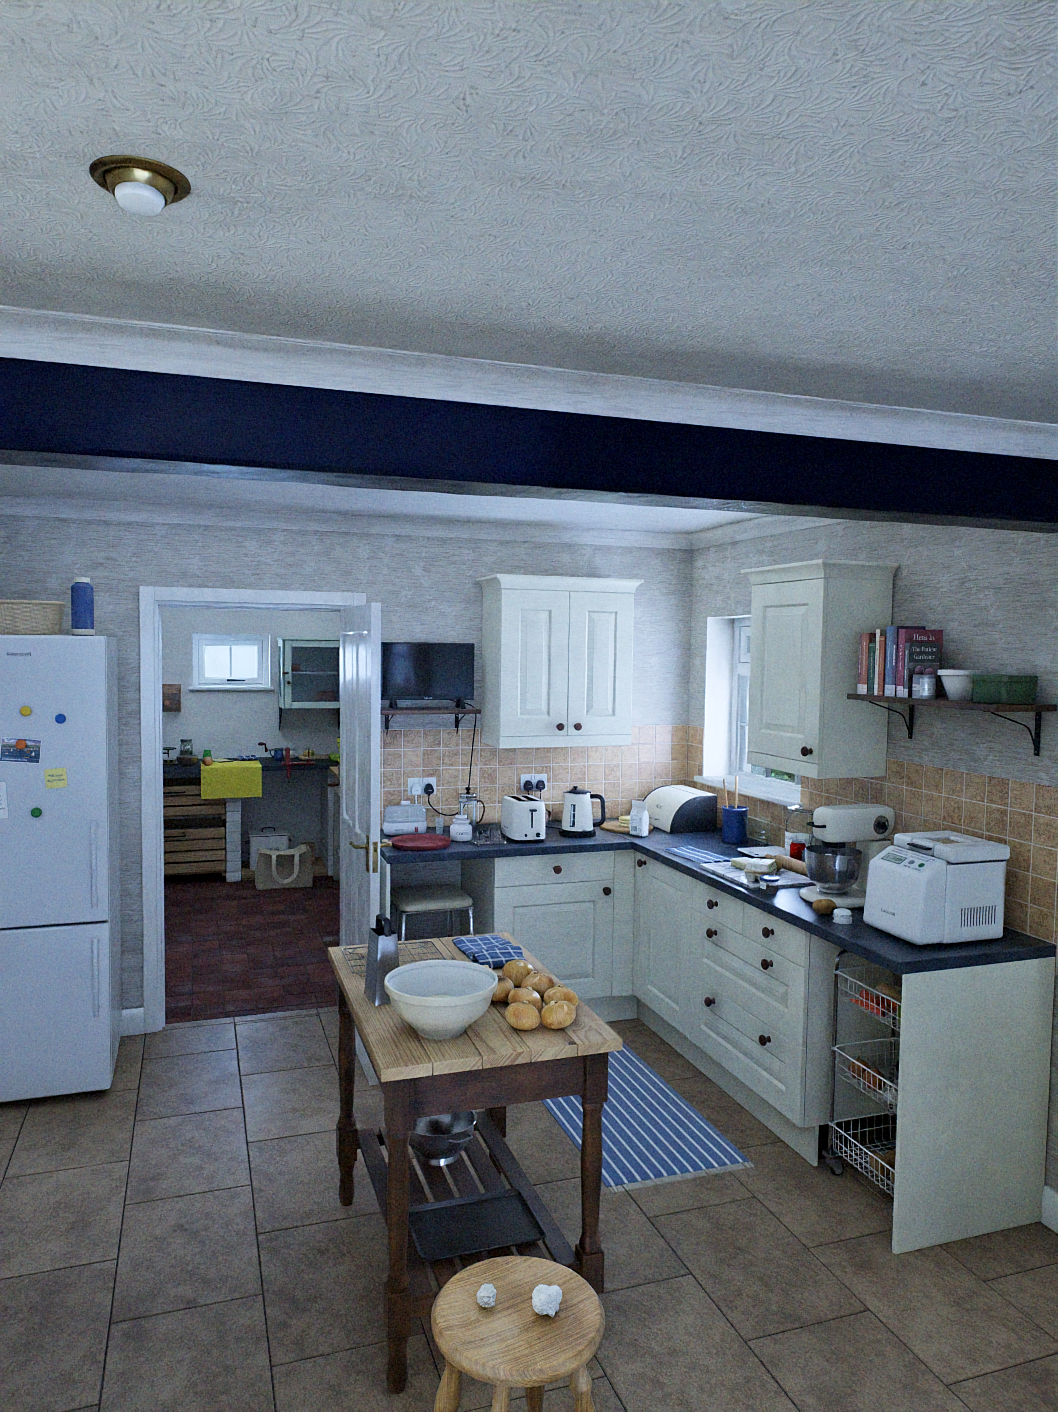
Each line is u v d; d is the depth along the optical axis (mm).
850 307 1735
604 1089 2467
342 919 4667
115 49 1007
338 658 7638
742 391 2290
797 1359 2483
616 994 4636
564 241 1469
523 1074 2412
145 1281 2751
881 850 3522
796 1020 3390
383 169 1254
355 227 1429
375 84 1062
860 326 1836
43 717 3676
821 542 4184
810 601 3723
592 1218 2487
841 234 1431
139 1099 3845
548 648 4699
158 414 1952
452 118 1130
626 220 1394
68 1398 2323
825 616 3658
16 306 1788
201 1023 4619
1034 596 3126
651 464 2308
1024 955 3003
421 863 4884
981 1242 2985
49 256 1551
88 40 991
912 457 2548
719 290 1661
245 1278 2770
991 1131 3008
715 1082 4050
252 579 4533
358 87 1070
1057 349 1957
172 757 7637
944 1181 2960
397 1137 2300
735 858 4013
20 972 3707
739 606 4816
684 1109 3809
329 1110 3775
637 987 4610
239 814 7345
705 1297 2715
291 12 944
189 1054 4276
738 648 5136
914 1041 2888
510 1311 1700
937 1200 2956
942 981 2908
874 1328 2600
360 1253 2891
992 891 3042
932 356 2016
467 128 1151
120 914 4404
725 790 4557
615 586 4775
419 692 4691
